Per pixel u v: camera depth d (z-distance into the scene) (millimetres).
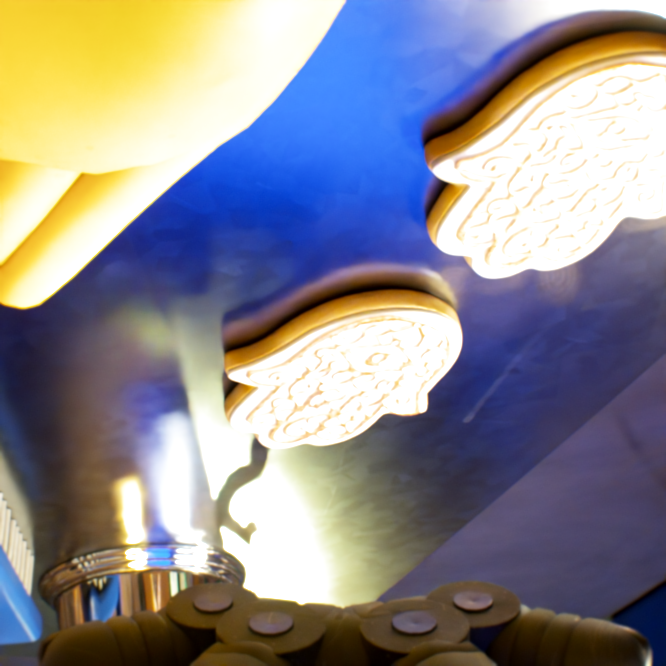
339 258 345
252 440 440
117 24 222
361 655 172
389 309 358
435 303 366
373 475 484
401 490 502
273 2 228
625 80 278
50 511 472
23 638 487
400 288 363
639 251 364
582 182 312
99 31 223
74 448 426
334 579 591
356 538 544
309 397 395
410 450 468
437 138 301
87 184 279
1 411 395
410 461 477
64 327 356
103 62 231
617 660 169
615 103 285
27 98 238
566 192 315
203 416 418
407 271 356
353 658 172
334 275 352
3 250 294
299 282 353
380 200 323
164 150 265
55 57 228
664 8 272
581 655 171
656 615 3221
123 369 382
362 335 364
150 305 352
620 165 307
